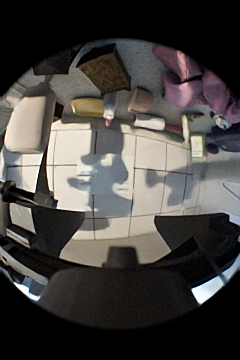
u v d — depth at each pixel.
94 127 0.314
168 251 0.316
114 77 0.105
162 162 0.419
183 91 0.097
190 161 0.465
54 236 0.061
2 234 0.064
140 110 0.206
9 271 0.054
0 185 0.078
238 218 0.257
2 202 0.069
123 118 0.330
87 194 0.362
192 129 0.309
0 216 0.066
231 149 0.253
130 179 0.392
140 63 0.089
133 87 0.162
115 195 0.389
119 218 0.408
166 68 0.087
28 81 0.078
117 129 0.335
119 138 0.360
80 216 0.104
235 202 0.295
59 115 0.218
